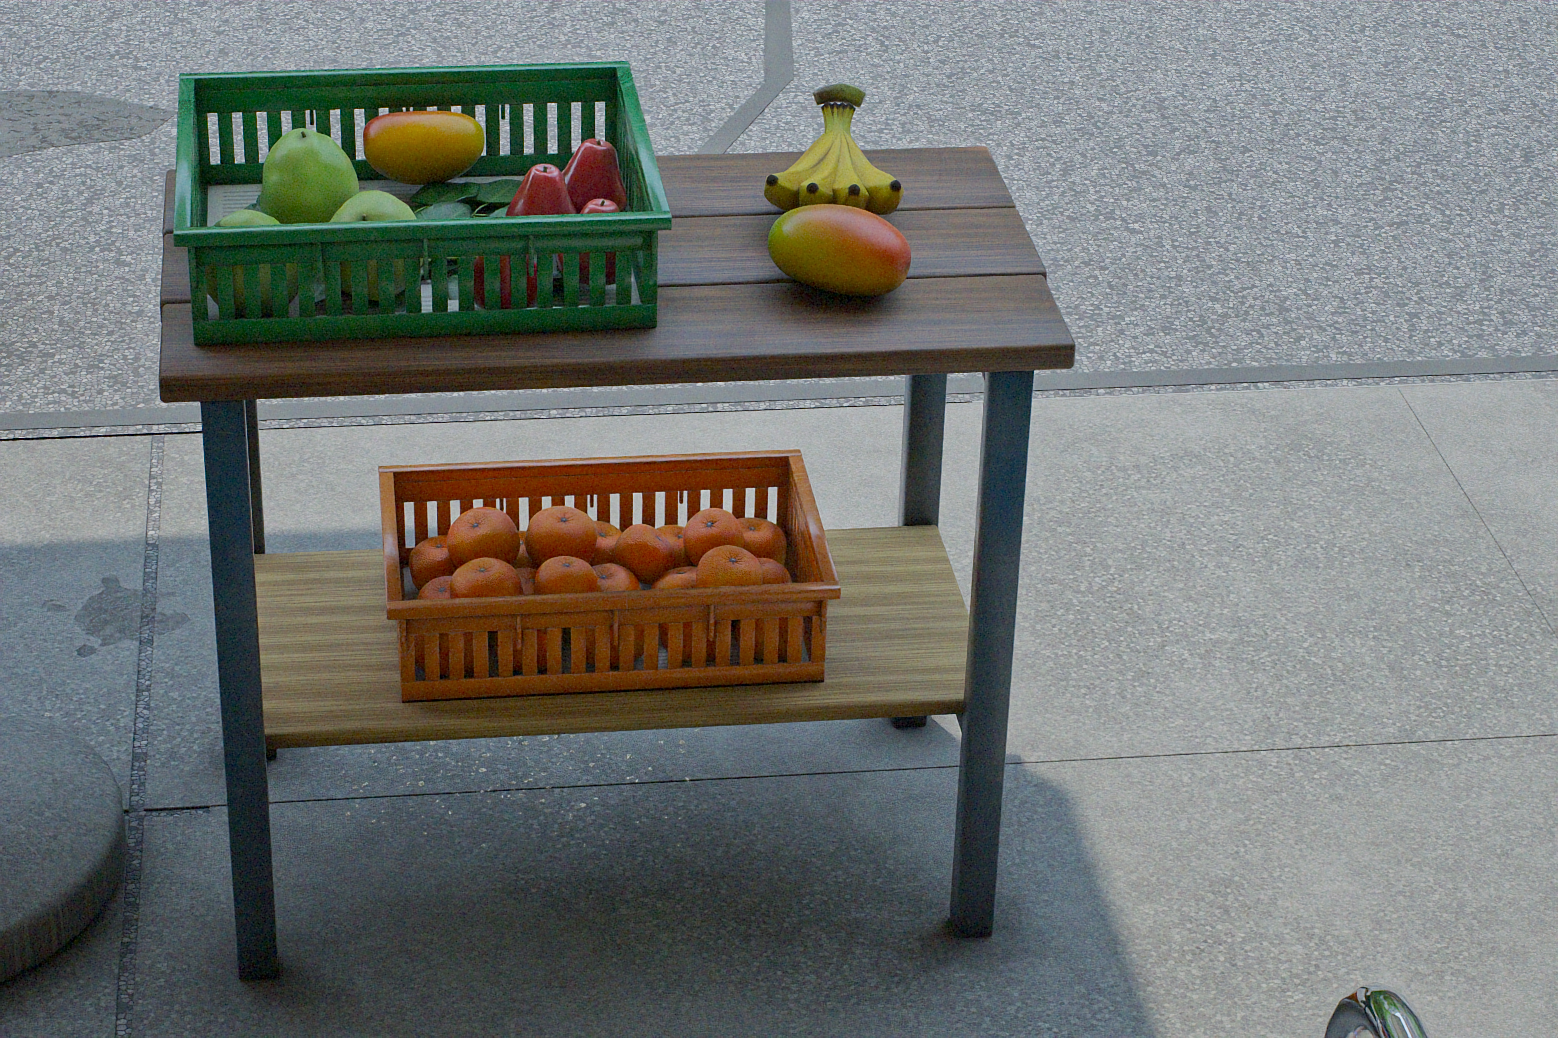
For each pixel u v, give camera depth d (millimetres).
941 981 2998
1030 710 3395
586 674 2946
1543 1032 2958
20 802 3055
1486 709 3420
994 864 3017
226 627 2786
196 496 3734
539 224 2673
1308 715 3401
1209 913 3099
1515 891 3143
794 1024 2939
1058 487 3807
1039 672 3459
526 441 3868
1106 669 3468
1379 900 3125
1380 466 3872
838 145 2972
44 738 3168
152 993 2952
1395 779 3303
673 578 3032
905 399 3200
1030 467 3846
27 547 3626
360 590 3102
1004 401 2777
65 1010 2928
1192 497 3795
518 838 3174
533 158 2998
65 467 3784
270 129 2948
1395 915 3105
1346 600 3604
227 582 2764
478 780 3258
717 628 2940
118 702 3362
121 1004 2942
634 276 2821
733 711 2942
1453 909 3115
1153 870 3157
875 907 3093
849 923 3071
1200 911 3102
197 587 3562
